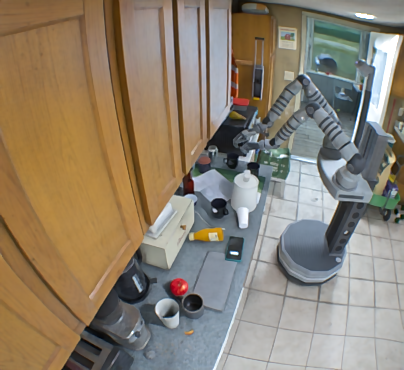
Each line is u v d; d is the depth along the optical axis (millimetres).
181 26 718
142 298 1017
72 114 424
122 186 628
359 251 2221
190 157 1064
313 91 1484
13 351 324
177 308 894
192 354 834
